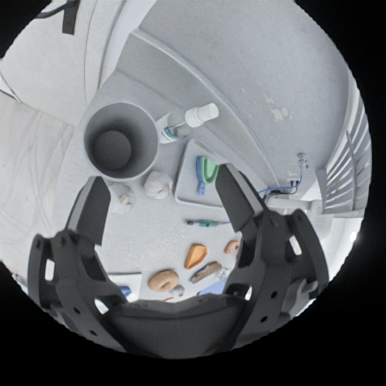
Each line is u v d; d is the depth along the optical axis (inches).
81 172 6.21
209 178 12.03
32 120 20.26
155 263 8.62
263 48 3.47
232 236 16.60
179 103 10.17
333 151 5.73
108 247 6.62
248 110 9.01
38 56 3.74
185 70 6.56
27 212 17.19
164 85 8.41
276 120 8.35
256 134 11.76
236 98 8.33
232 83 7.10
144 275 7.83
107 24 3.43
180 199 10.03
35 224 18.53
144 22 3.83
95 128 4.99
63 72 8.00
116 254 6.84
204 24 3.53
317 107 4.10
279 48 2.81
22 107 15.97
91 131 4.56
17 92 9.03
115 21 3.50
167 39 5.04
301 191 26.69
